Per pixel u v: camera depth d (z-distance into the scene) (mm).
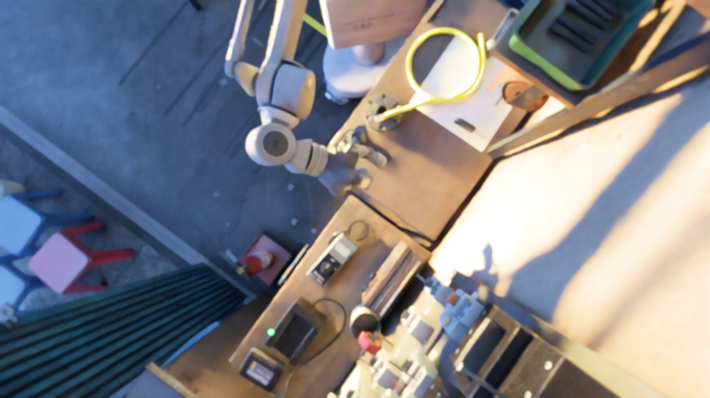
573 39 506
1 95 1771
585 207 407
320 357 878
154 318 1107
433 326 537
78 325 897
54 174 1752
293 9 486
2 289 1476
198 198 1747
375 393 572
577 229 393
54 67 1779
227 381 957
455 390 302
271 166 1756
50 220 1530
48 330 823
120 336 950
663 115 388
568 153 552
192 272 1548
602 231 351
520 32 518
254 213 1744
